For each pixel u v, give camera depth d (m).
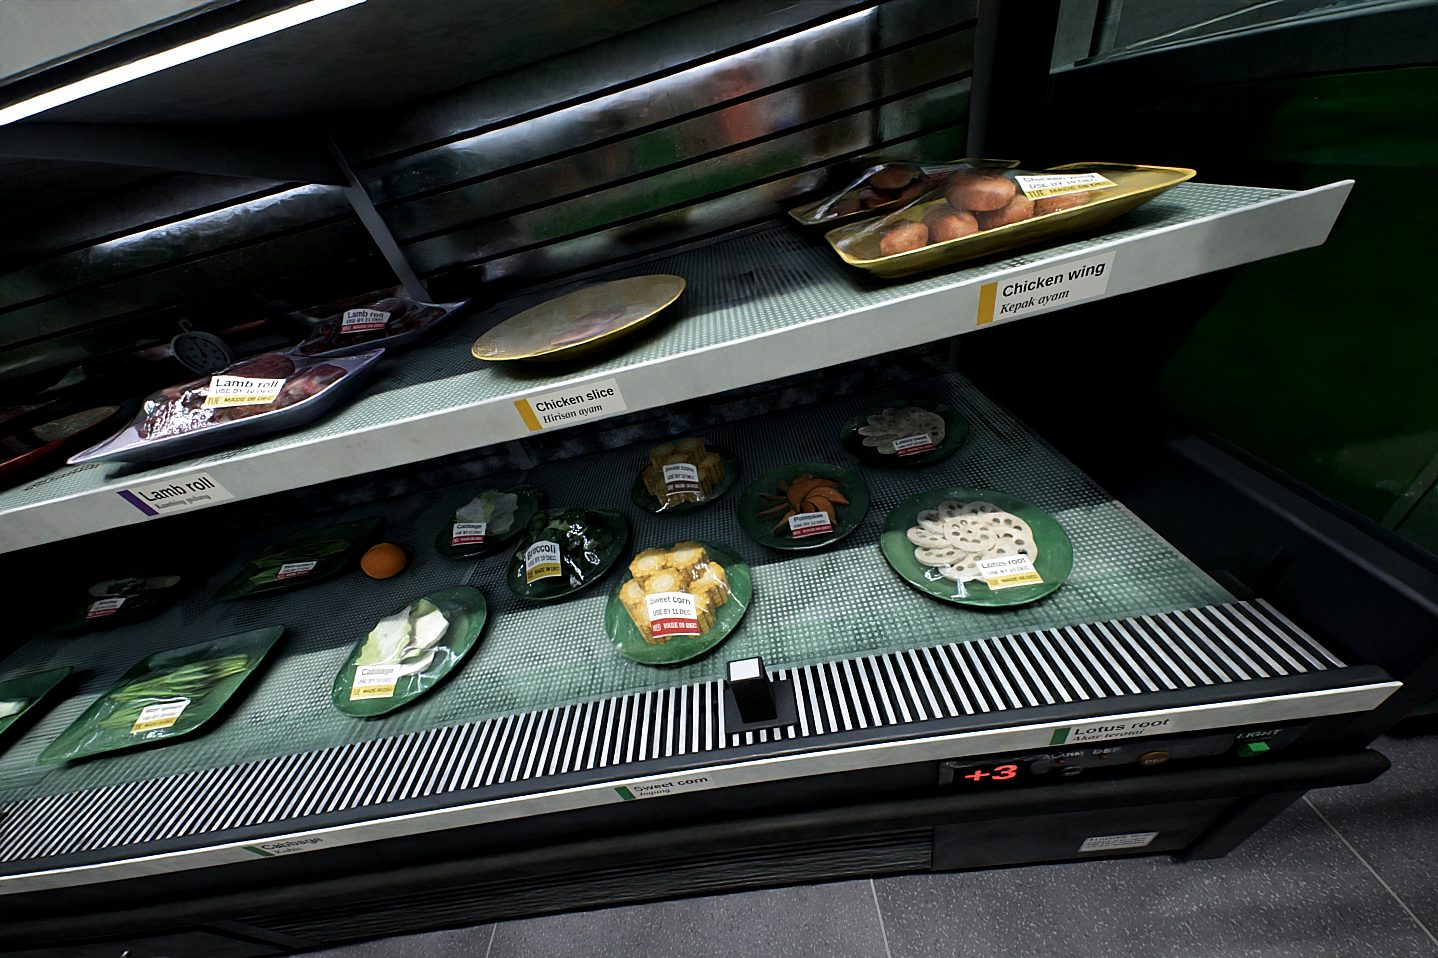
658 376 0.355
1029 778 0.409
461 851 0.478
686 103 0.628
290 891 0.498
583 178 0.673
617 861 0.470
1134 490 0.526
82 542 0.967
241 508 1.007
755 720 0.412
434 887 0.491
